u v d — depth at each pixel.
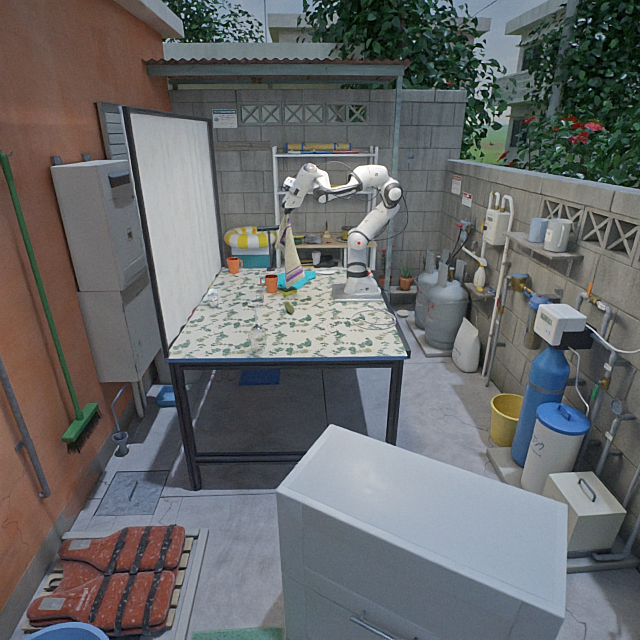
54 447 1.848
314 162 3.918
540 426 1.923
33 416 1.708
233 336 2.024
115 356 2.225
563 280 2.243
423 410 2.802
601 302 1.850
